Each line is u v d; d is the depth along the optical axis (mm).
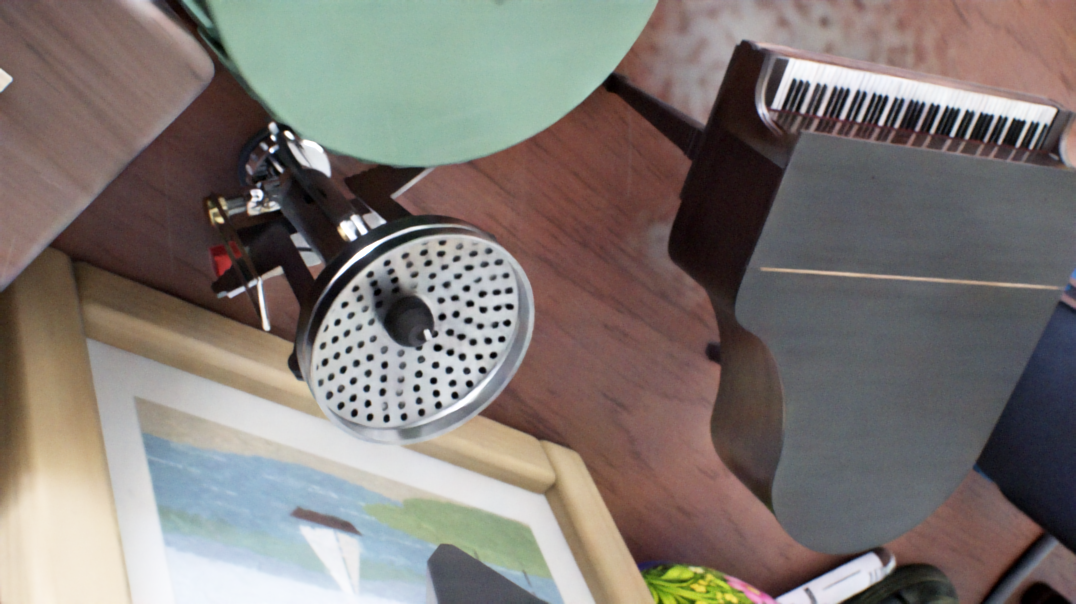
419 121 250
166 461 291
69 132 212
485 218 369
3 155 208
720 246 316
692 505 478
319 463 333
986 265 350
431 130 252
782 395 338
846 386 347
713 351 433
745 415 361
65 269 303
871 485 376
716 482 478
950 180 326
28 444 253
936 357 360
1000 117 356
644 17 263
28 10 199
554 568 377
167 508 280
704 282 323
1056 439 488
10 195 212
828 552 382
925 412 371
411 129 250
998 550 602
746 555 509
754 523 501
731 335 352
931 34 418
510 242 377
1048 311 375
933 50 422
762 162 305
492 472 389
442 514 356
